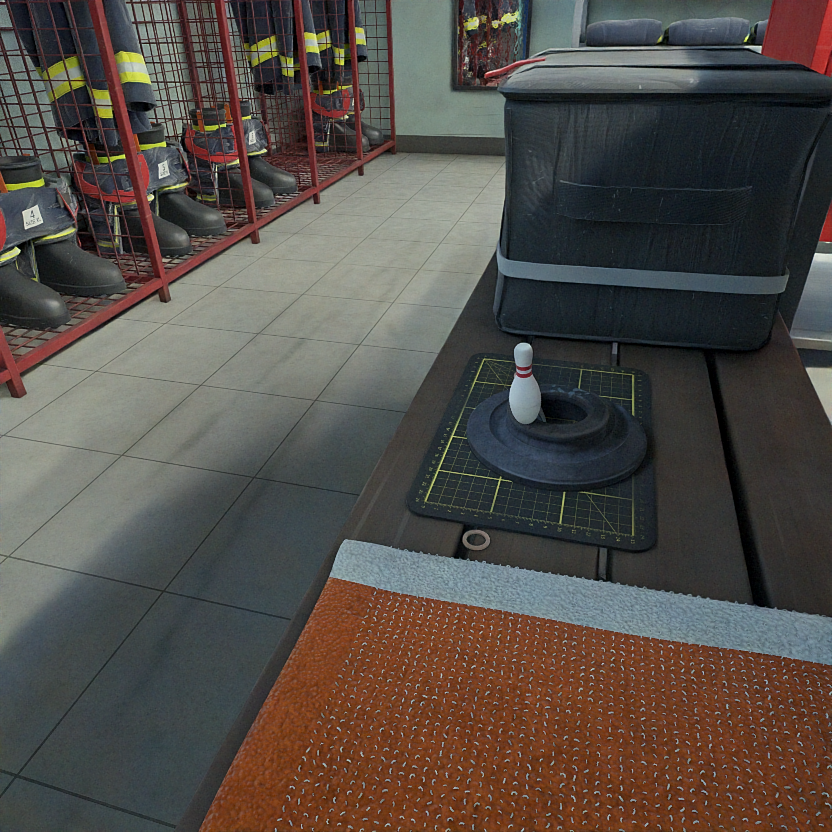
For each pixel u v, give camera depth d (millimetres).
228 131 2532
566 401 577
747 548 470
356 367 1643
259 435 1391
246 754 319
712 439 557
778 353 689
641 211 608
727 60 705
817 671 354
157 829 726
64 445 1374
